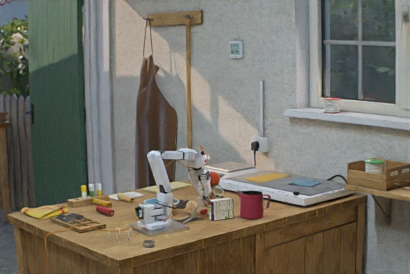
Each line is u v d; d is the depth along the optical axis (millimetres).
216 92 3447
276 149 3209
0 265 4649
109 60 4077
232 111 3385
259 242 2452
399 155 2707
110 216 2543
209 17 3393
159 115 3777
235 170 3116
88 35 4132
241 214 2500
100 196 2764
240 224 2420
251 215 2477
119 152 4173
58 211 2572
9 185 6093
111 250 2130
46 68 4629
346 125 2883
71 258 2305
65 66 4362
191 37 3519
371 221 2867
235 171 3124
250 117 3300
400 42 2711
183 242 2211
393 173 2565
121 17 3948
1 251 4975
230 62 3337
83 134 4325
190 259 2246
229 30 3305
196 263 2267
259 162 3305
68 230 2360
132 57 3926
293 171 3153
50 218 2470
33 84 4866
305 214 2595
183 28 3554
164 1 3633
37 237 2479
